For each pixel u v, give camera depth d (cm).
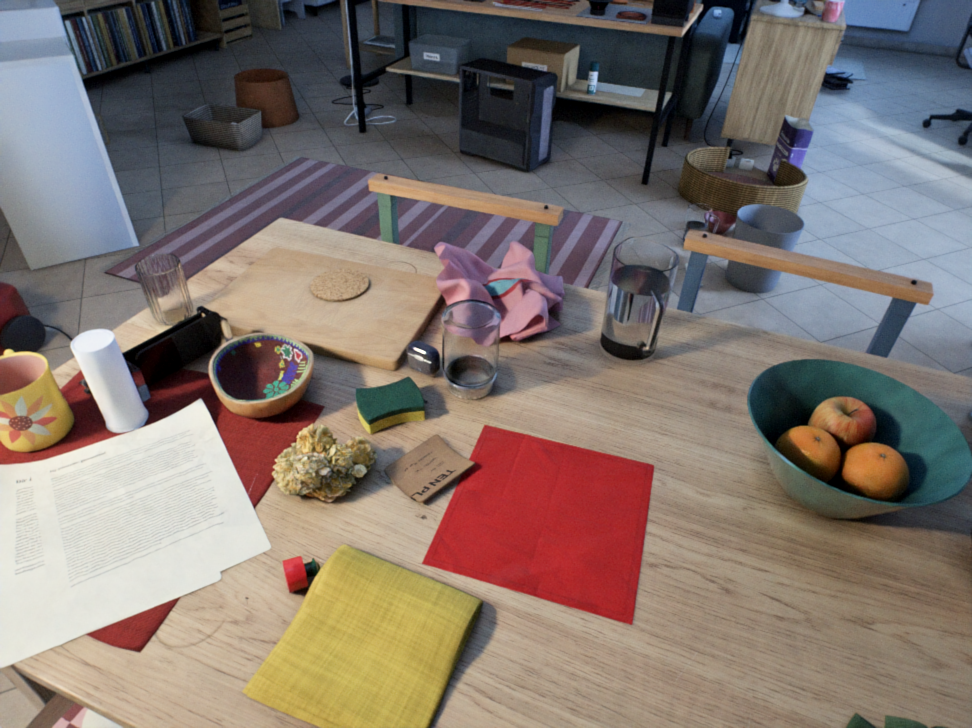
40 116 231.6
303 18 620.4
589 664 64.4
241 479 81.3
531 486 81.9
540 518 78.0
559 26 381.4
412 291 112.3
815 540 76.9
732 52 571.1
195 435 86.8
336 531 75.7
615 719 60.4
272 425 88.8
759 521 78.9
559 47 362.2
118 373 82.3
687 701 61.9
